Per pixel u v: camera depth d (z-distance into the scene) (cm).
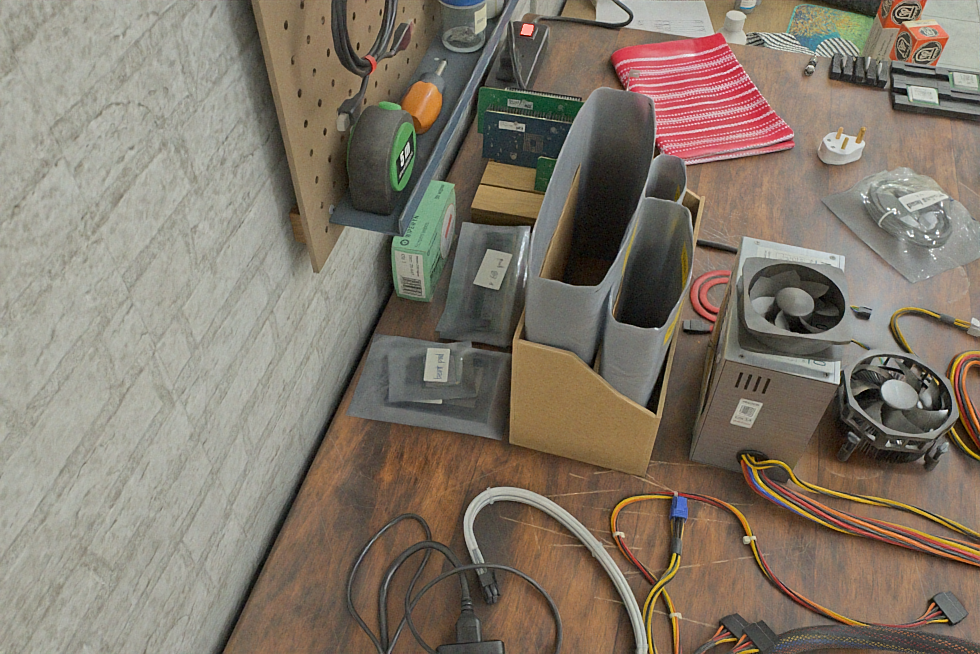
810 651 66.2
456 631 65.1
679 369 83.7
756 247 73.3
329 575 70.1
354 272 81.6
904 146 105.9
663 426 79.5
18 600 43.1
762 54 118.8
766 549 71.6
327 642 66.6
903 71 115.1
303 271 69.6
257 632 67.1
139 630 55.7
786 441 71.1
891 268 92.5
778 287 67.7
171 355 52.5
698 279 91.1
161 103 46.1
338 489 75.2
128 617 54.0
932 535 70.9
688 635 67.0
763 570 70.2
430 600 68.8
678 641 66.2
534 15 125.2
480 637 64.6
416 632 64.6
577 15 158.9
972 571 70.4
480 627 65.2
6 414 39.5
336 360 81.8
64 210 40.4
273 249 63.3
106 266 44.4
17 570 42.5
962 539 72.2
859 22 157.1
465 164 103.6
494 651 63.2
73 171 40.5
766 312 66.8
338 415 80.3
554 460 77.1
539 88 113.6
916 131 107.8
